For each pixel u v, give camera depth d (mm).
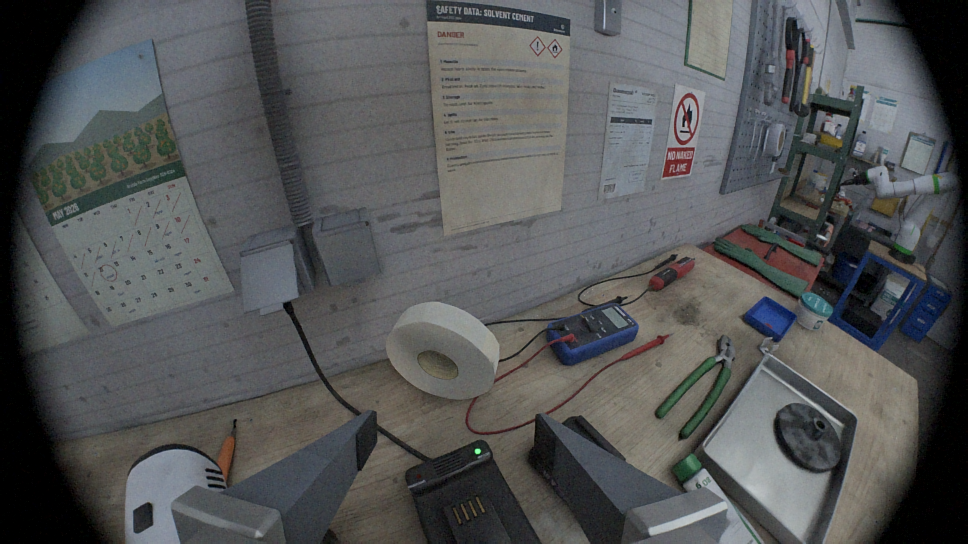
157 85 168
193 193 232
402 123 314
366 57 262
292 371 386
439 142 343
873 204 1461
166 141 195
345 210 329
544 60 349
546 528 239
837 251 1873
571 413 362
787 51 585
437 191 374
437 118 328
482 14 288
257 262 248
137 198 197
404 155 333
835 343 383
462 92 325
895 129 1142
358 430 121
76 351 193
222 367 326
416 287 426
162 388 284
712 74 519
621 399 373
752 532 182
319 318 373
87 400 214
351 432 115
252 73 216
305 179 291
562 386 402
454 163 364
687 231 765
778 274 652
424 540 230
